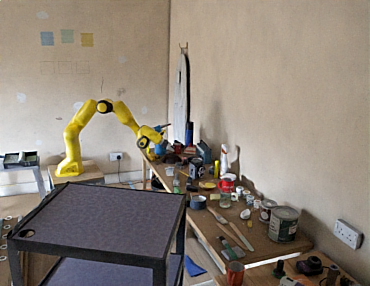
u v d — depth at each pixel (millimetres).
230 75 2782
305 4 1914
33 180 3992
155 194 1857
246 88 2574
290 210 2033
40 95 3734
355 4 1603
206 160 3027
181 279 2052
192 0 3347
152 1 3847
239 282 1635
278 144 2267
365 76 1591
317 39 1855
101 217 1617
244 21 2517
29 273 2739
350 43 1653
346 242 1740
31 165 3487
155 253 1381
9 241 1414
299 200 2115
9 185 3893
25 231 1493
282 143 2226
